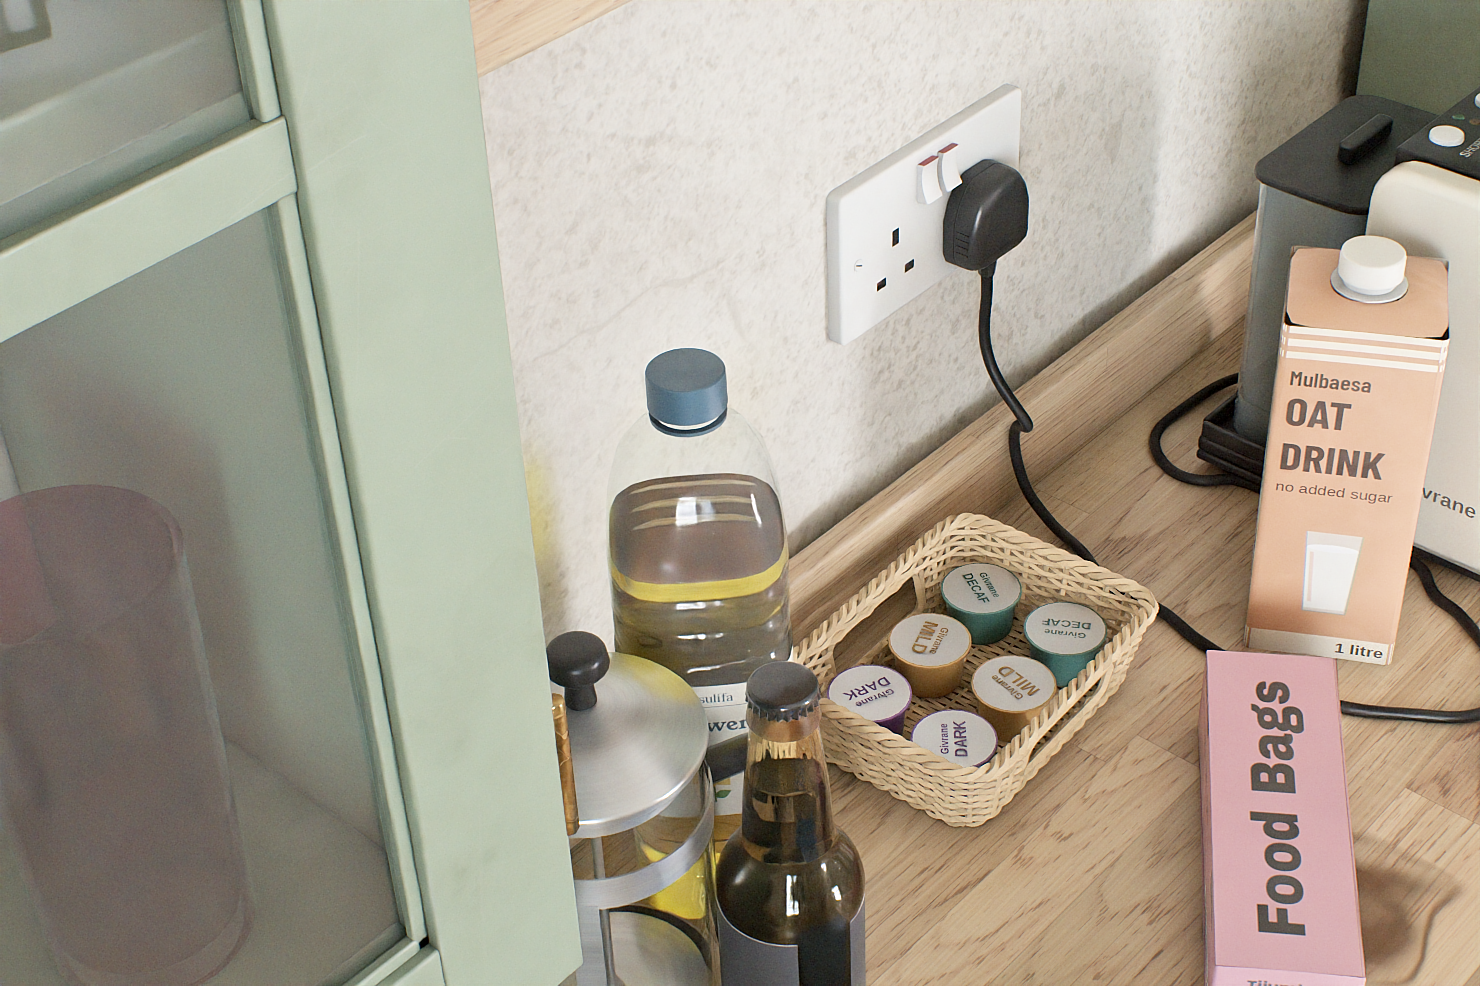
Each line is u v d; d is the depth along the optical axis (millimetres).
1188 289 1363
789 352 1128
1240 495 1295
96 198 447
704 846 917
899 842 1092
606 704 893
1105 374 1324
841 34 1058
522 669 602
